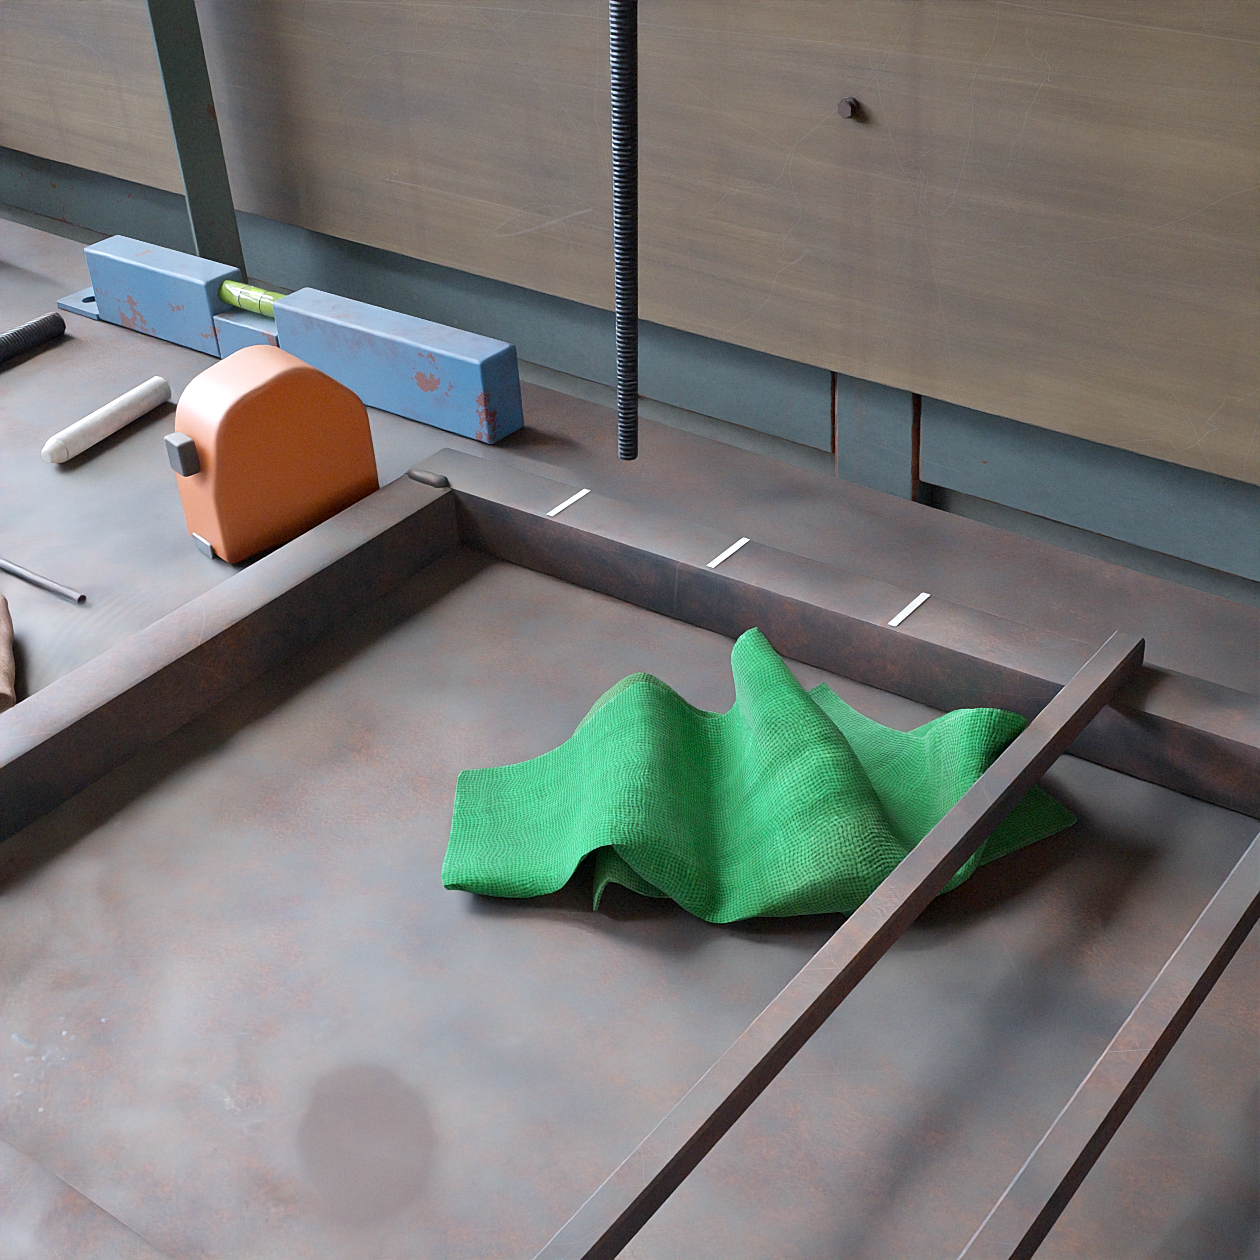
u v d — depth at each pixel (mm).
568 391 851
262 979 489
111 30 909
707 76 676
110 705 565
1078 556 645
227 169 899
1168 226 581
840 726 564
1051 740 498
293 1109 449
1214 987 463
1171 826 517
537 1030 466
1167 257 586
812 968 428
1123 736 531
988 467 694
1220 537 641
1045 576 636
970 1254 358
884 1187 417
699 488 708
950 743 512
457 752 571
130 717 573
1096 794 532
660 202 720
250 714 597
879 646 574
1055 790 535
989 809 474
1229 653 588
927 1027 458
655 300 746
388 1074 454
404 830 540
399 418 780
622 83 582
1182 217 577
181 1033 474
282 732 587
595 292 767
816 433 744
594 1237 367
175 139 849
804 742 504
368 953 495
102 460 765
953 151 621
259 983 488
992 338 645
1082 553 699
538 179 759
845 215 663
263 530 682
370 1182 425
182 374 835
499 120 758
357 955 495
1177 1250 397
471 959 490
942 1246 402
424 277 864
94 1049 471
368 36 787
